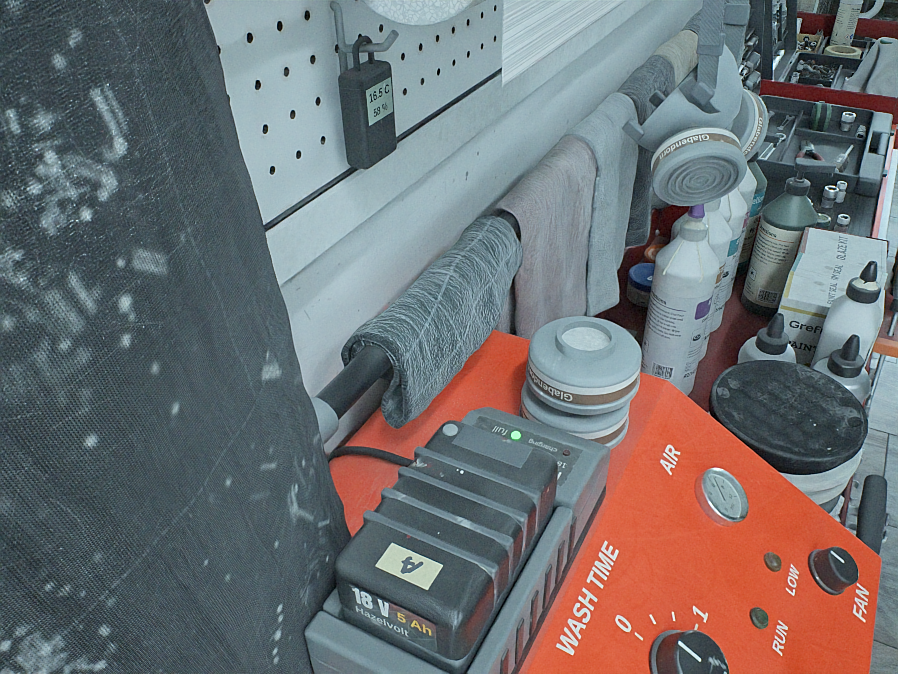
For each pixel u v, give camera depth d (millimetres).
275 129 436
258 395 324
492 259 619
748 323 1243
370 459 598
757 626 551
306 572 397
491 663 383
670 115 738
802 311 946
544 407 590
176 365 266
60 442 230
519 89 721
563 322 605
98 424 240
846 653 577
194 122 257
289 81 435
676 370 1060
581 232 805
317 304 562
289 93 438
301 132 457
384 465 593
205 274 275
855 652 582
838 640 581
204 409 287
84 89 209
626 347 576
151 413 258
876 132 1713
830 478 718
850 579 596
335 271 571
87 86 210
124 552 263
